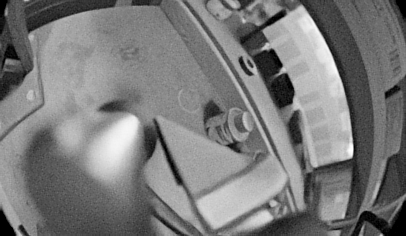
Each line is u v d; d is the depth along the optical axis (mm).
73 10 204
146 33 307
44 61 130
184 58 363
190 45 375
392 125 112
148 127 53
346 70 380
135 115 51
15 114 67
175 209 222
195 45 365
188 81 346
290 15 1529
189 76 353
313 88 1802
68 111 158
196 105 338
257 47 520
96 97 198
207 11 409
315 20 427
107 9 245
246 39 459
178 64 343
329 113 1735
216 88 388
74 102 169
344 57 337
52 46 143
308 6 412
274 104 489
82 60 191
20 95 79
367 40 113
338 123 1655
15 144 63
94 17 218
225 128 280
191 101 332
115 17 258
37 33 101
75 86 175
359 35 125
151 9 344
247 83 392
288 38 1738
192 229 198
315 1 297
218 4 372
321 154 2053
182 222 193
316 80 1717
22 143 77
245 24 471
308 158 669
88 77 195
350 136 1519
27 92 92
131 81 251
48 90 135
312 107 1927
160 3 396
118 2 303
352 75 320
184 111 310
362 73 213
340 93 1487
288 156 452
